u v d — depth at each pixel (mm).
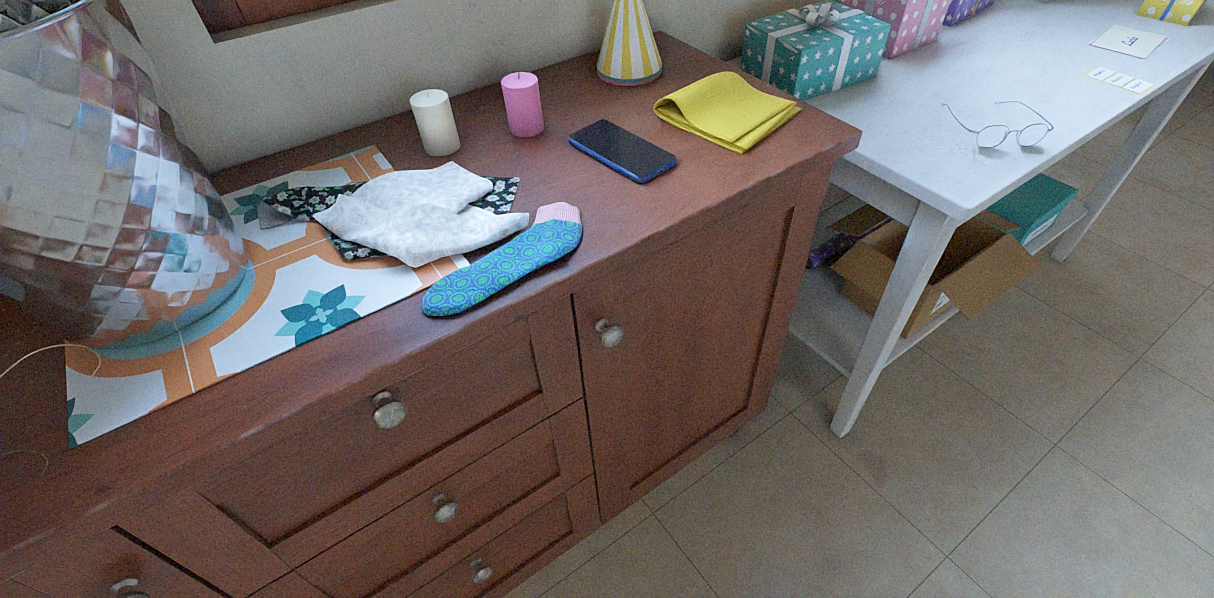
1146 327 1657
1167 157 2248
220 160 784
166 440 494
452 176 750
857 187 1047
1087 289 1766
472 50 902
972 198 867
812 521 1290
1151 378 1535
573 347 742
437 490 748
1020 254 1340
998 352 1607
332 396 528
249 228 690
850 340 1391
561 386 778
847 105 1071
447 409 678
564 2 946
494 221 660
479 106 893
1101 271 1819
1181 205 2040
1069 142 967
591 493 1037
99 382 535
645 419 1009
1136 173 2180
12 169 417
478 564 917
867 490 1337
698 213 699
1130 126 2413
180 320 569
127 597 516
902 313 1091
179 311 564
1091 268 1830
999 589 1184
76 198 454
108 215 476
